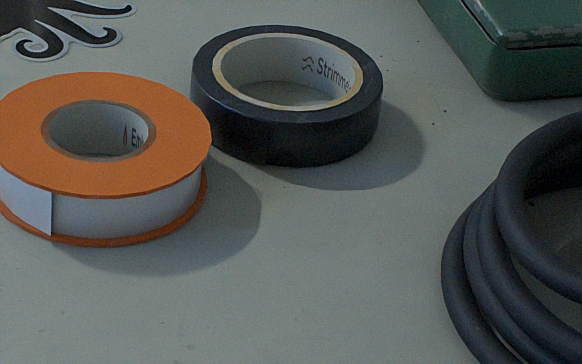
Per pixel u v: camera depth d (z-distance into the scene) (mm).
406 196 432
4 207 416
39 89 436
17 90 435
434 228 421
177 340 378
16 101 430
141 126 428
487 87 472
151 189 400
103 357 372
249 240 412
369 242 414
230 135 440
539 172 413
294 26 475
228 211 422
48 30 494
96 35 493
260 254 408
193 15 508
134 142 434
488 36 468
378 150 450
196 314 387
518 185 391
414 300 396
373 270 405
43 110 427
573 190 439
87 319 383
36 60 479
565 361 362
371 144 452
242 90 472
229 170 438
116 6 510
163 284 395
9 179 410
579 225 425
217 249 408
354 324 387
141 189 400
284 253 408
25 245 405
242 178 435
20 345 374
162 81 474
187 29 500
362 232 418
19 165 406
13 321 381
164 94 437
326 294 396
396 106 469
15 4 506
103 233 406
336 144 439
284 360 375
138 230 408
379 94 446
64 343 375
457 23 488
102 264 401
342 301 394
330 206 426
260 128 433
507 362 368
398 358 377
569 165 428
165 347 376
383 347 380
